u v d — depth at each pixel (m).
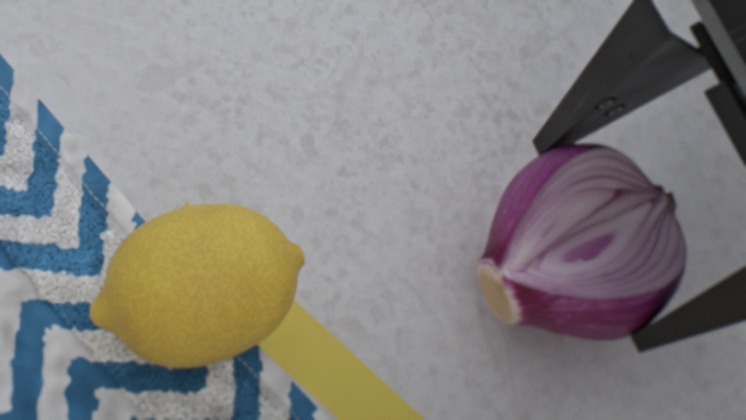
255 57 0.621
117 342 0.557
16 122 0.586
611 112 0.570
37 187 0.577
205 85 0.612
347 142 0.613
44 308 0.558
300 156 0.607
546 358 0.591
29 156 0.581
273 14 0.631
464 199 0.612
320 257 0.591
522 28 0.651
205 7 0.626
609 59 0.539
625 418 0.587
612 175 0.574
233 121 0.608
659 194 0.587
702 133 0.646
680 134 0.643
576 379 0.590
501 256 0.556
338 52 0.629
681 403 0.593
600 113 0.566
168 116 0.603
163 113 0.603
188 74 0.612
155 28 0.618
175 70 0.612
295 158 0.606
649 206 0.581
